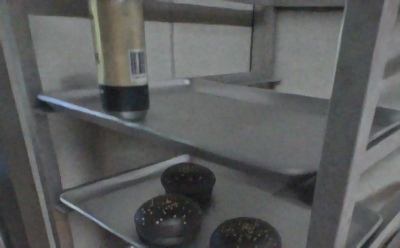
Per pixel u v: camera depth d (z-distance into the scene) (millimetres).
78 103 554
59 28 598
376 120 517
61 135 659
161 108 562
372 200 939
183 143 337
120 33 423
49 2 574
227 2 884
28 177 635
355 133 227
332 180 249
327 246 270
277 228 564
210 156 337
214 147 315
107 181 655
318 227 270
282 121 516
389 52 795
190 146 345
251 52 1025
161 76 796
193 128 460
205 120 502
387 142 381
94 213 583
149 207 496
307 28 894
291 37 928
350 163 236
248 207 626
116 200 629
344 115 228
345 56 215
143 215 486
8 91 567
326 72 901
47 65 602
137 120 486
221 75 830
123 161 789
